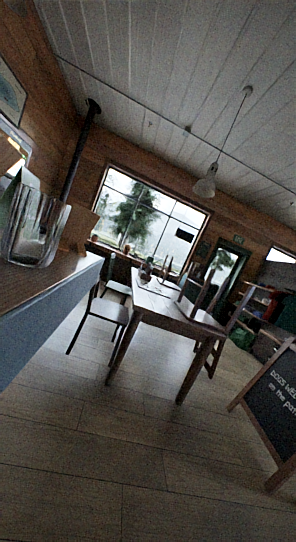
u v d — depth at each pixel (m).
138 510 0.748
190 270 1.581
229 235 4.119
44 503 0.665
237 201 3.989
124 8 1.551
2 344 0.122
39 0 1.760
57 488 0.714
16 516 0.613
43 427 0.892
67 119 3.106
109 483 0.792
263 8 1.237
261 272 4.173
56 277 0.225
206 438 1.212
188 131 2.562
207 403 1.549
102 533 0.653
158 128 2.842
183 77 1.911
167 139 3.012
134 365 1.638
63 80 2.642
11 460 0.736
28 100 2.192
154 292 1.691
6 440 0.789
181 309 1.413
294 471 0.993
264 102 1.821
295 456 1.021
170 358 2.011
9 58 1.788
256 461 1.199
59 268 0.267
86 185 3.588
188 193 3.839
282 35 1.322
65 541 0.605
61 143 3.209
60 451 0.829
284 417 1.183
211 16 1.379
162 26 1.563
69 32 1.949
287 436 1.110
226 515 0.853
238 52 1.522
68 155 3.453
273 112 1.880
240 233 4.140
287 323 2.829
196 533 0.753
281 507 0.987
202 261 4.168
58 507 0.669
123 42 1.821
